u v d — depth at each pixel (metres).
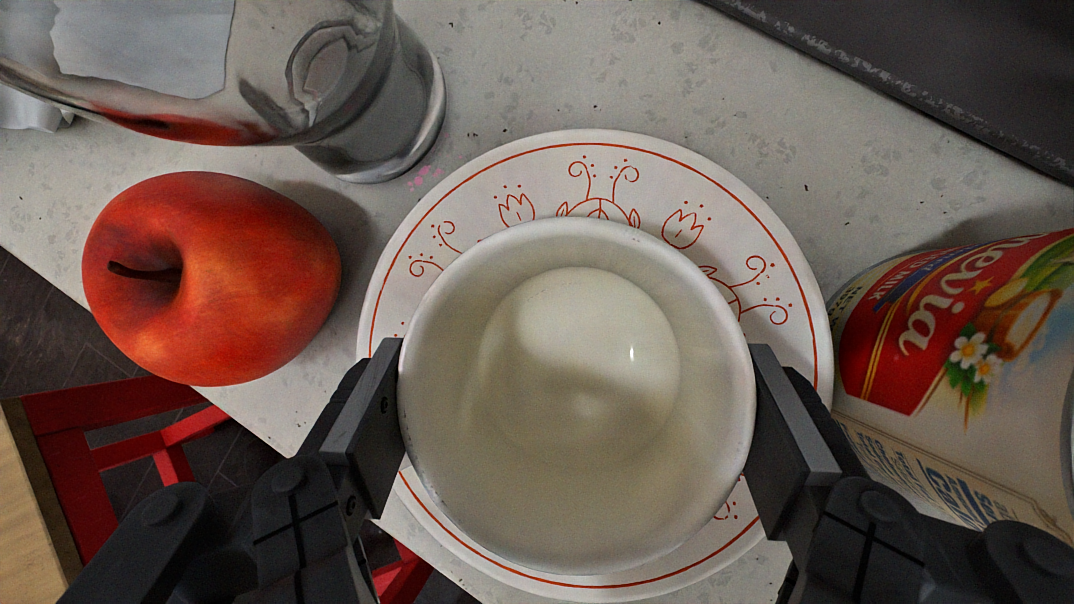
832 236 0.155
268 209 0.139
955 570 0.065
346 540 0.067
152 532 0.070
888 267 0.142
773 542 0.158
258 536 0.068
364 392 0.095
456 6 0.175
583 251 0.117
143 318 0.130
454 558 0.176
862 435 0.129
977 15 0.139
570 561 0.098
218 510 0.078
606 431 0.152
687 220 0.150
